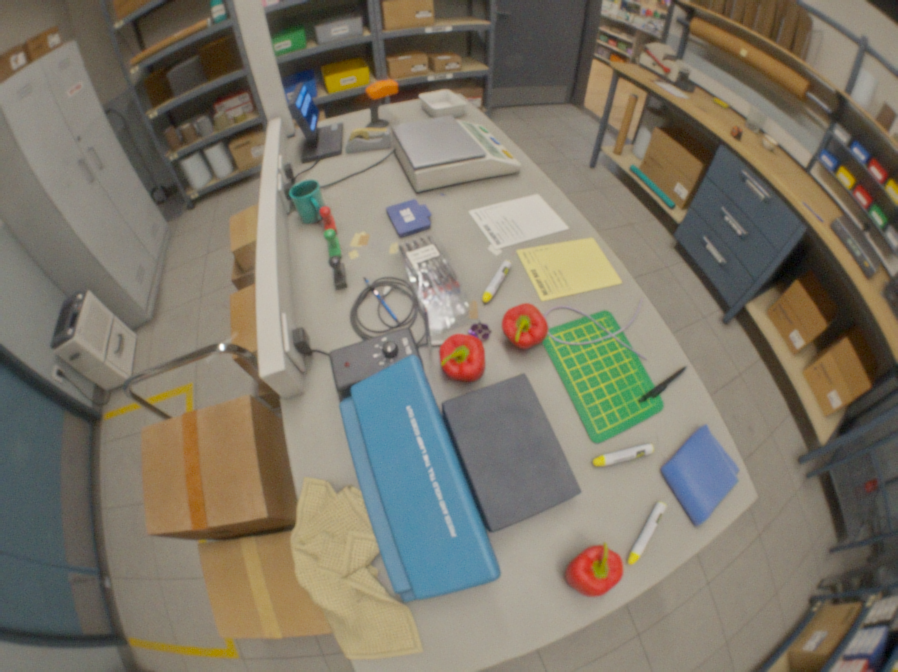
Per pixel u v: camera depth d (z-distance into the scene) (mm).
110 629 705
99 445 1303
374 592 406
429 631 400
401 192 910
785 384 1444
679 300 1767
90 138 1096
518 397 556
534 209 862
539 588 432
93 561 895
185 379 1550
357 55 2273
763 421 1347
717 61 1412
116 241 1436
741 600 882
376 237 817
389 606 419
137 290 1623
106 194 1326
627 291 723
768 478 1183
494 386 567
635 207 2202
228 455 629
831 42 518
